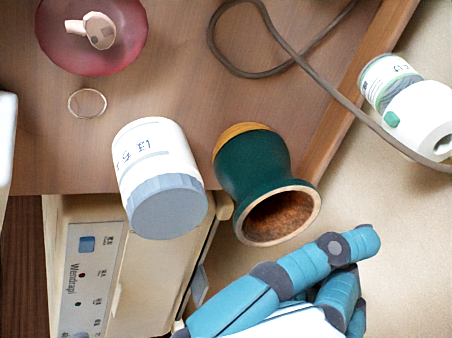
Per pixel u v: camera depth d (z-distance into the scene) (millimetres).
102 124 422
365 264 519
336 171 564
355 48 453
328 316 163
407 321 464
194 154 484
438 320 429
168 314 750
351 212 540
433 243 434
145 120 424
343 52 452
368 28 436
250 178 422
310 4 403
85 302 663
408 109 332
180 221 403
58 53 352
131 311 709
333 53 448
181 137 428
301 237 635
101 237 577
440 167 305
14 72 362
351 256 187
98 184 471
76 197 557
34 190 450
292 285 172
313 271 177
